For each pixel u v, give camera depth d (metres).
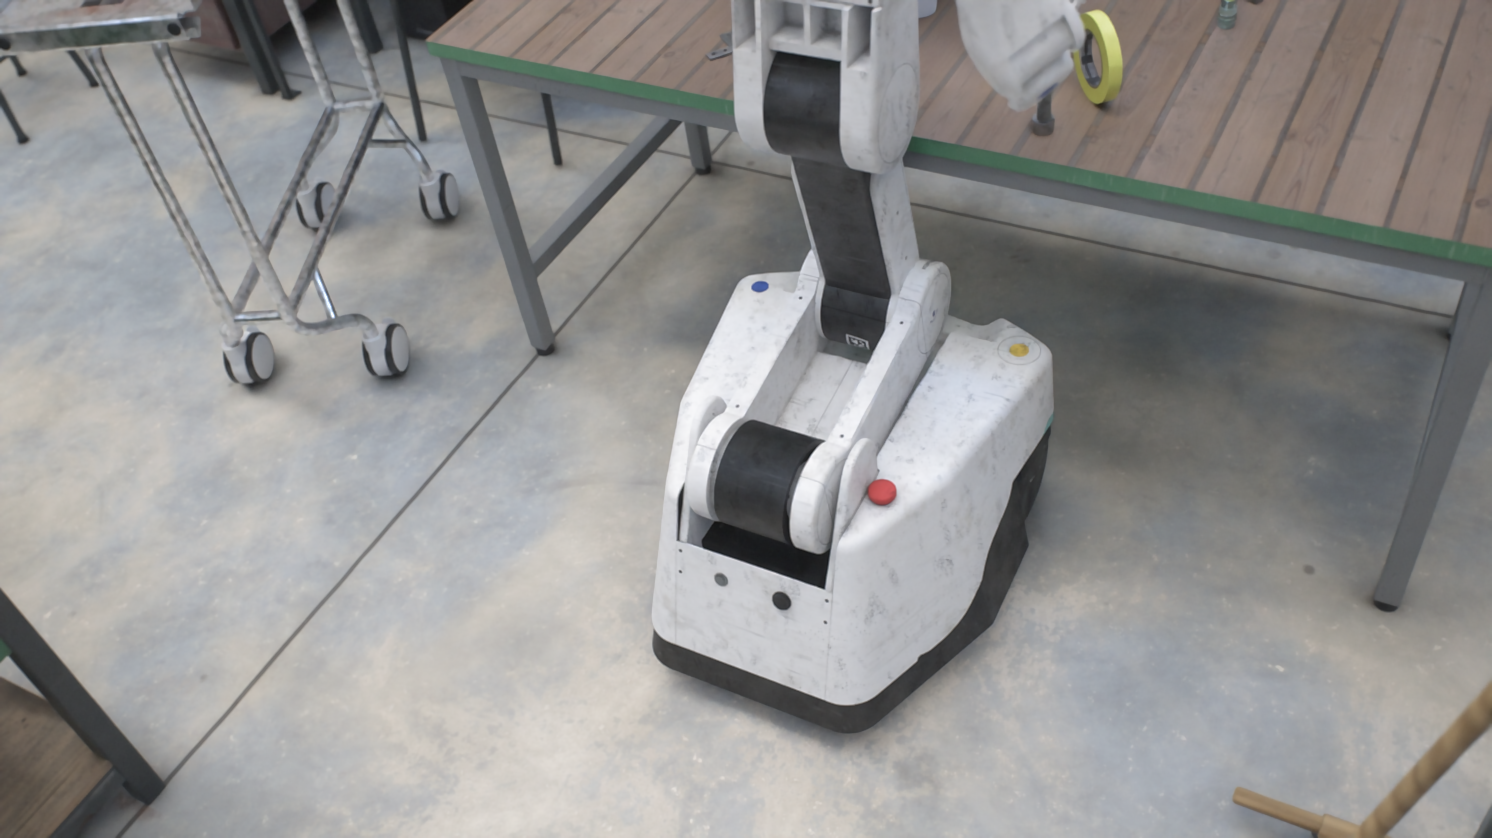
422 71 3.645
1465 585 2.127
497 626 2.296
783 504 1.833
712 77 2.077
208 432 2.728
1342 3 2.014
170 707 2.258
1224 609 2.149
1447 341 2.500
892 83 1.666
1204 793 1.936
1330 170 1.741
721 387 2.089
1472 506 2.232
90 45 2.052
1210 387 2.489
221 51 3.860
